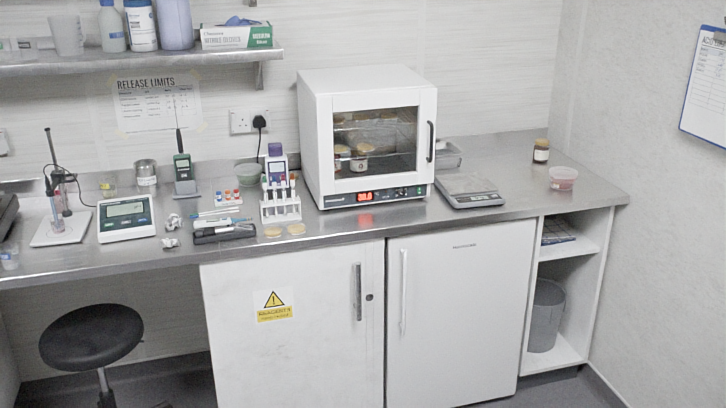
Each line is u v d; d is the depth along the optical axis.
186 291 2.603
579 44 2.447
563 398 2.591
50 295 2.450
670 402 2.185
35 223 2.073
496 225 2.177
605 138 2.361
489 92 2.604
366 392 2.323
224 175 2.424
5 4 2.009
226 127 2.366
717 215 1.882
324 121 1.967
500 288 2.298
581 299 2.562
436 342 2.321
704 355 2.002
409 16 2.381
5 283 1.767
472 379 2.450
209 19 2.193
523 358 2.500
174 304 2.613
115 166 2.313
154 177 2.235
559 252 2.366
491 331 2.373
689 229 2.000
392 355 2.290
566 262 2.639
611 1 2.234
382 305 2.178
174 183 2.369
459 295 2.259
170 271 2.546
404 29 2.396
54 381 2.604
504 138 2.696
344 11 2.307
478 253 2.204
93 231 2.019
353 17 2.325
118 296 2.530
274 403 2.227
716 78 1.780
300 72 2.210
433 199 2.227
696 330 2.023
